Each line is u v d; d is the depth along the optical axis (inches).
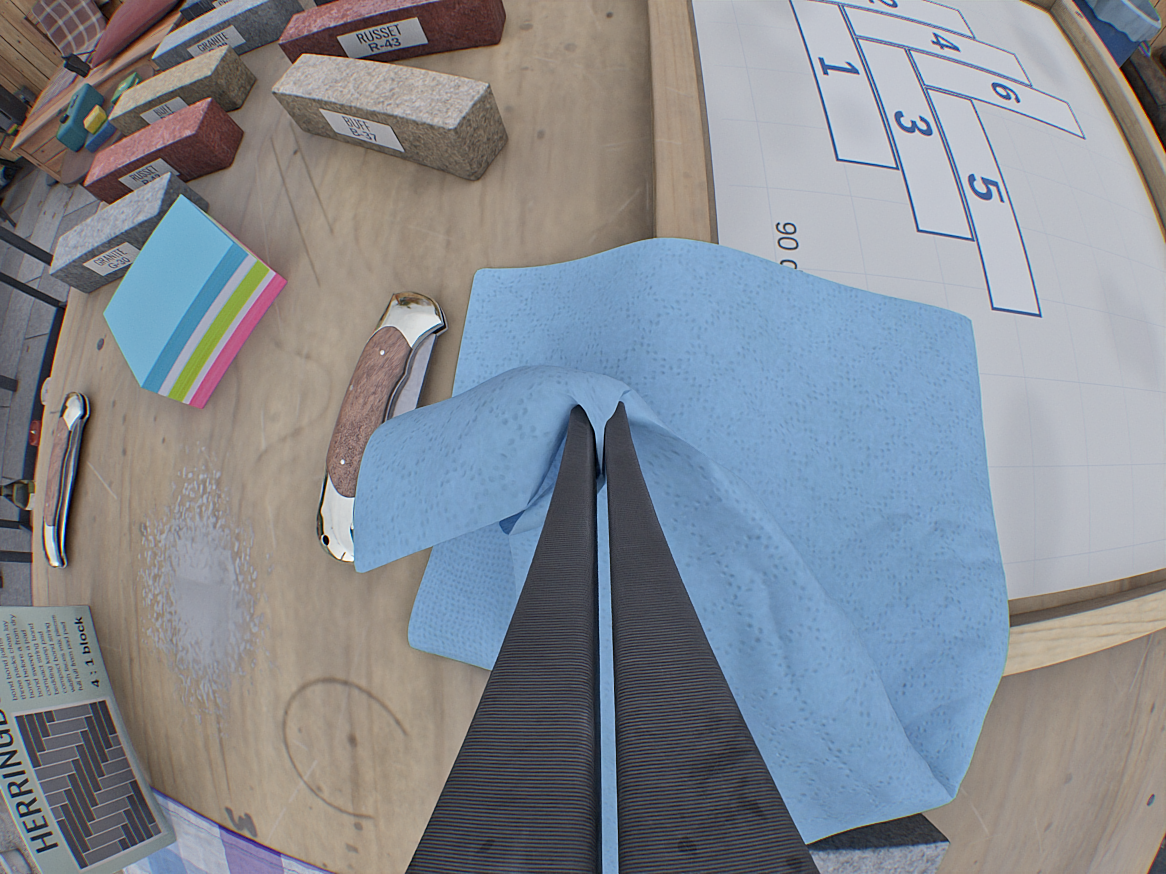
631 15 9.44
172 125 8.50
